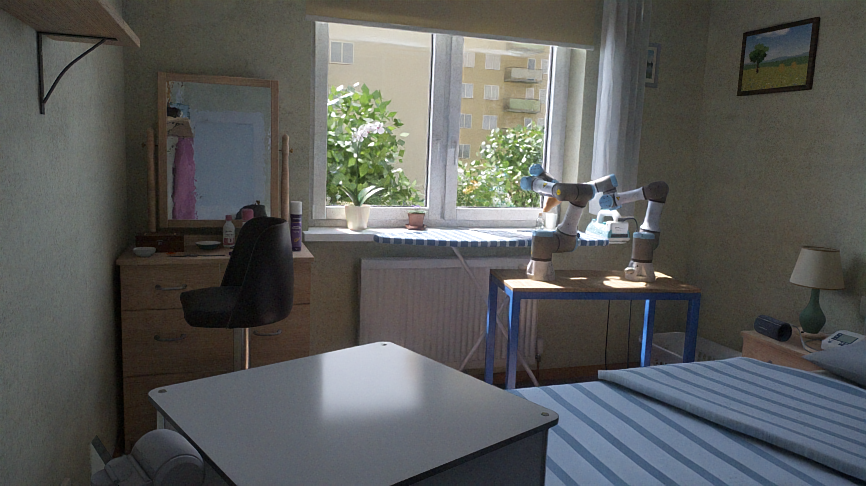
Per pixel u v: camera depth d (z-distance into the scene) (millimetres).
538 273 2614
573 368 3560
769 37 3128
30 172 1380
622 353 3664
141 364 2418
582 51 3355
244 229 2285
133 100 2672
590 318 3560
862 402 1813
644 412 1761
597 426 1657
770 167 3144
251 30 2782
